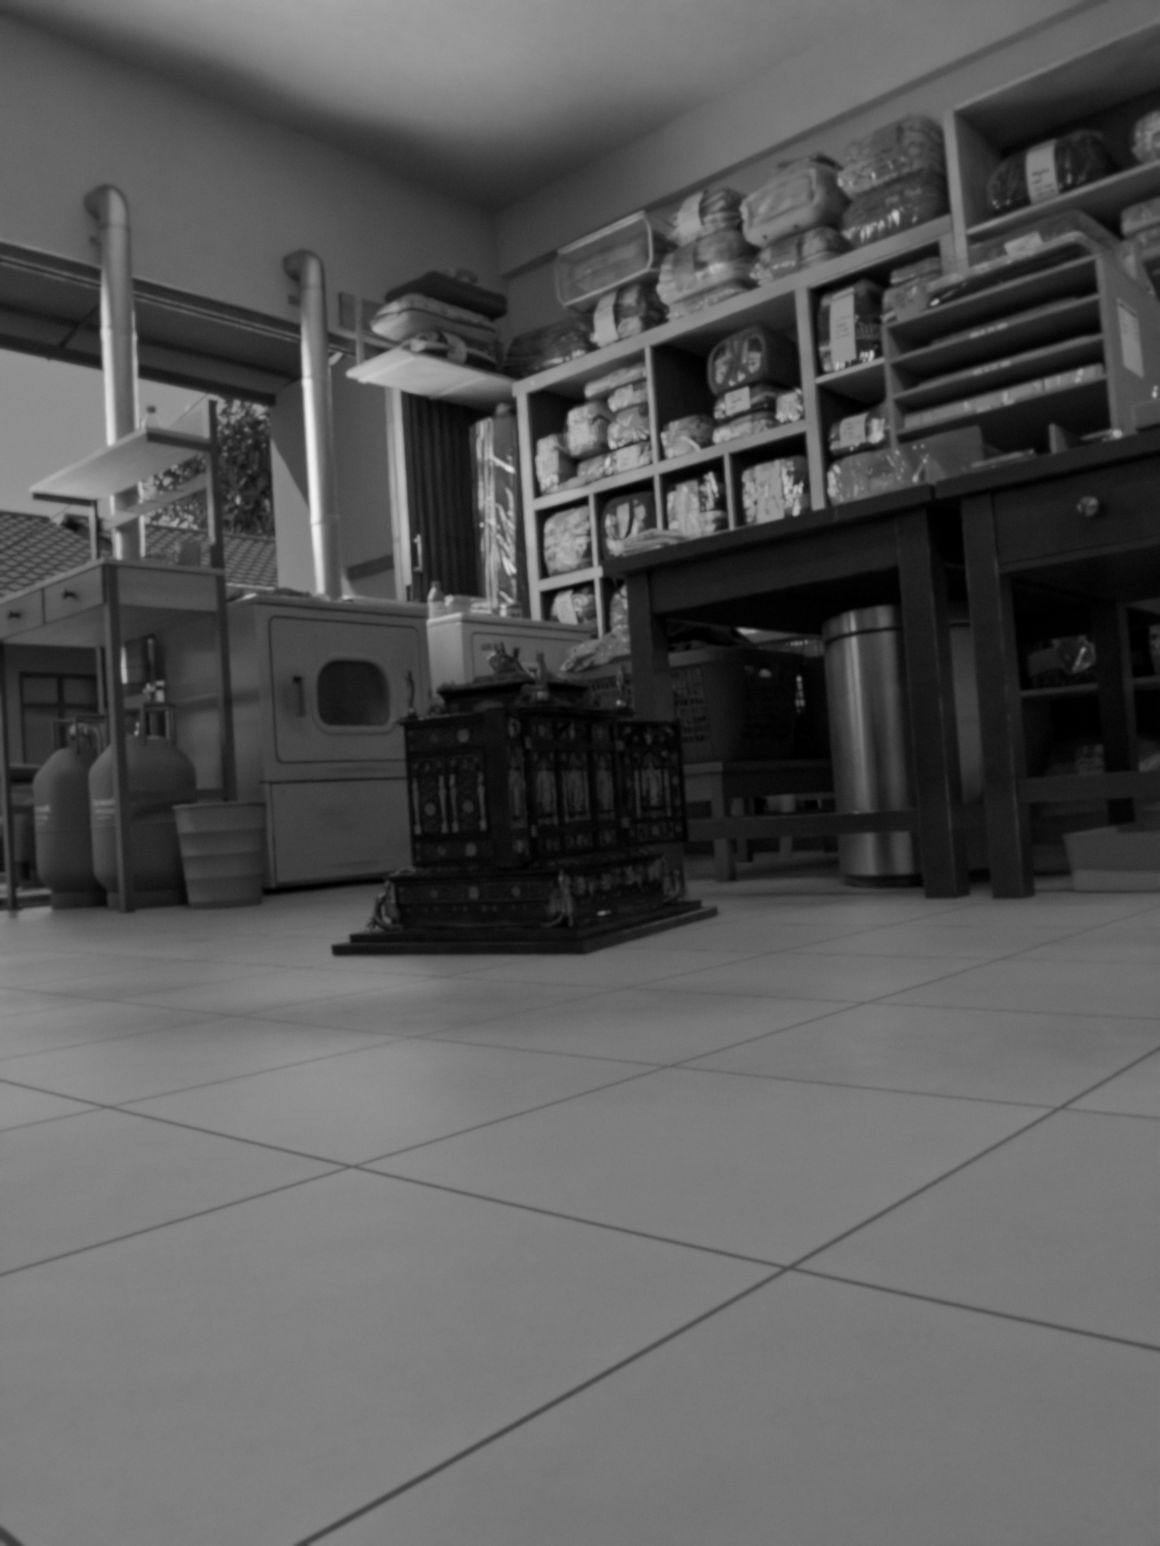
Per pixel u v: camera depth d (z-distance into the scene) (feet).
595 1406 1.351
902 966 4.559
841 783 8.529
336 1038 3.834
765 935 5.899
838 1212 1.932
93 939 8.297
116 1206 2.207
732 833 8.141
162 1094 3.155
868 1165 2.165
